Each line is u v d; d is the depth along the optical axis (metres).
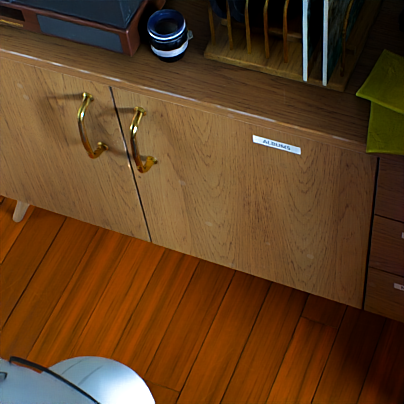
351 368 1.835
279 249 1.624
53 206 1.849
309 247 1.577
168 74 1.379
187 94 1.353
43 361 1.909
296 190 1.452
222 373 1.856
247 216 1.577
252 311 1.927
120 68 1.395
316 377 1.832
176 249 1.784
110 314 1.955
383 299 1.620
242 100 1.337
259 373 1.848
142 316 1.946
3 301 1.998
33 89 1.522
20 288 2.013
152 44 1.365
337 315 1.904
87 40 1.392
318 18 1.269
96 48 1.424
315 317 1.906
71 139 1.605
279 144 1.370
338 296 1.677
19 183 1.826
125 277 2.003
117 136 1.536
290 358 1.860
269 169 1.435
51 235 2.083
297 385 1.826
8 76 1.521
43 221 2.107
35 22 1.409
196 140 1.451
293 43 1.371
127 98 1.433
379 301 1.631
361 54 1.365
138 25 1.370
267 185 1.474
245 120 1.336
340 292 1.662
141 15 1.370
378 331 1.875
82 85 1.454
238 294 1.953
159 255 2.026
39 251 2.062
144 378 1.866
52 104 1.536
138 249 2.040
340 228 1.490
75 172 1.696
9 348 1.933
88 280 2.008
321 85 1.332
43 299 1.991
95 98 1.470
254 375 1.847
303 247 1.586
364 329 1.880
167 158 1.529
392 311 1.642
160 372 1.870
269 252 1.647
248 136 1.386
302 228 1.537
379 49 1.367
